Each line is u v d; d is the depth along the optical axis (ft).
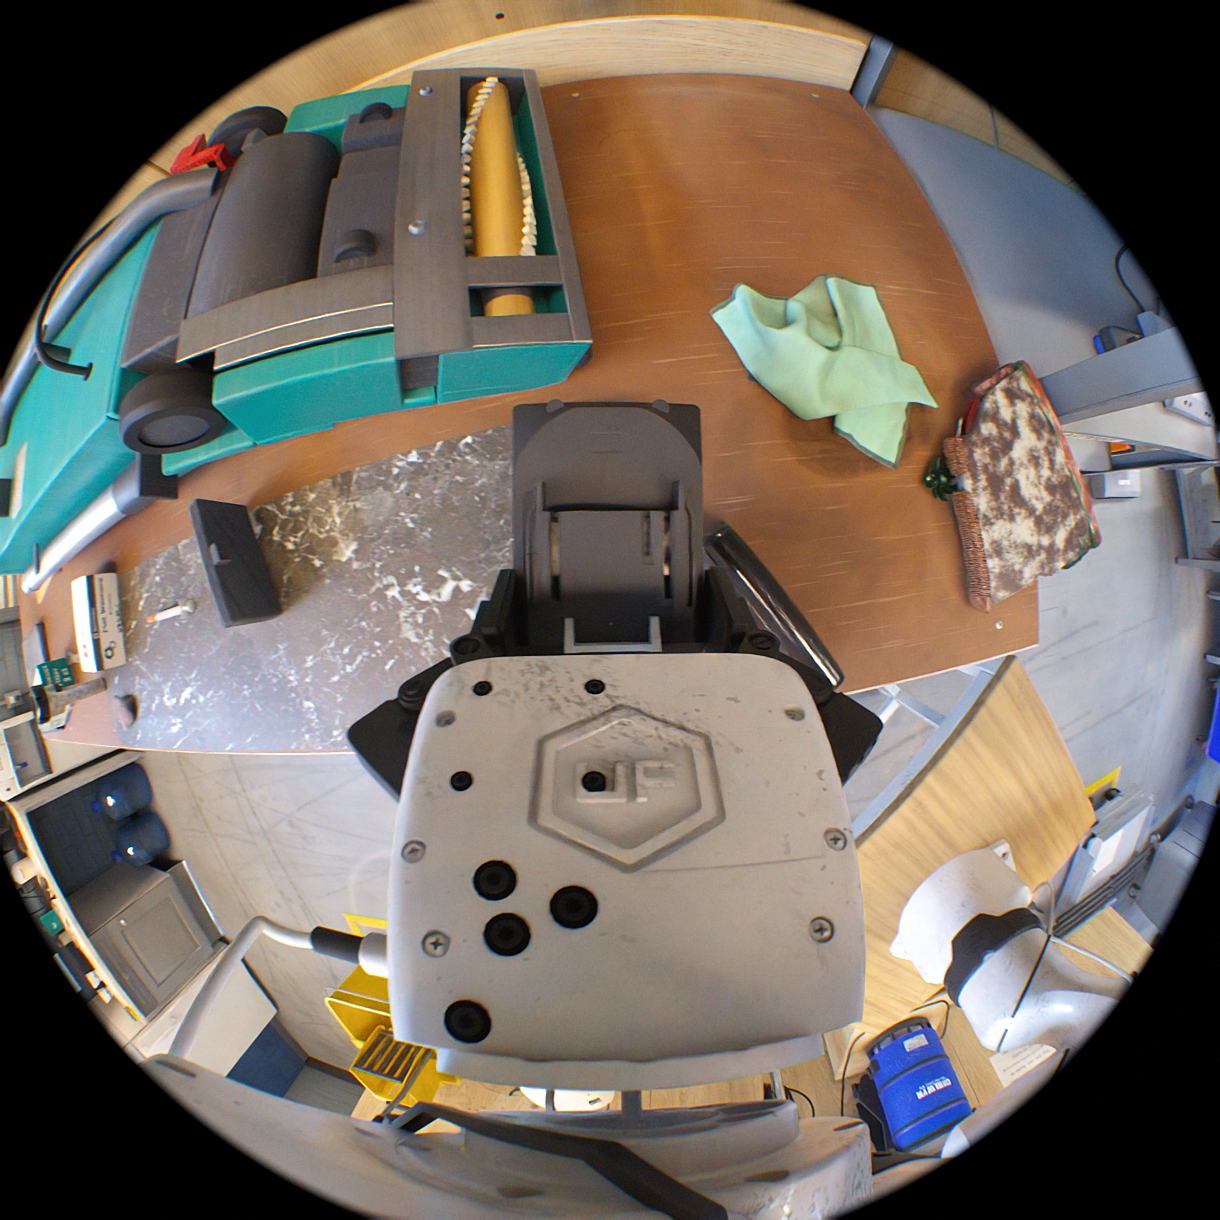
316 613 1.127
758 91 0.793
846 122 0.779
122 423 0.511
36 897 2.111
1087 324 0.821
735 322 0.938
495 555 1.064
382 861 4.553
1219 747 2.385
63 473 0.610
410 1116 0.165
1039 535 0.819
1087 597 3.451
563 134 0.893
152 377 0.511
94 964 2.338
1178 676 3.258
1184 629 3.161
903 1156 0.177
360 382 0.748
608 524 0.558
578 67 0.766
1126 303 0.728
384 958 0.256
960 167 0.787
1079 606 3.481
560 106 0.871
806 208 0.875
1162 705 3.367
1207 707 3.121
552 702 0.368
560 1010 0.189
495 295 0.784
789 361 0.841
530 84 0.689
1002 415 0.781
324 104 0.547
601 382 0.999
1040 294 0.847
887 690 3.432
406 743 0.455
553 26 0.552
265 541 1.118
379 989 3.778
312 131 0.573
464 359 0.776
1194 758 3.263
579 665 0.403
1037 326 0.876
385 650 1.119
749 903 0.235
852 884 0.243
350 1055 5.528
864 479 0.971
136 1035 2.091
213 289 0.565
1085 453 1.885
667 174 0.897
